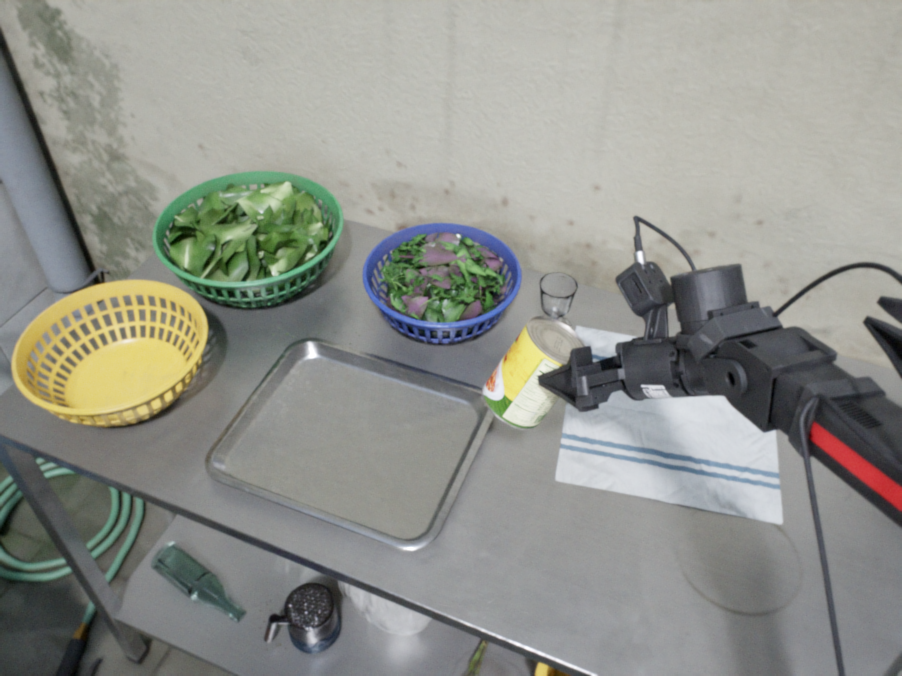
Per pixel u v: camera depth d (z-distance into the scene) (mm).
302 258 1218
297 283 1197
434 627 1472
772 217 1113
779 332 651
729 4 954
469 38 1114
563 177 1204
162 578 1533
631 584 930
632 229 1217
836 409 540
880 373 1168
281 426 1084
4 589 1726
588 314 1247
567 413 1105
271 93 1317
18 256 1849
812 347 632
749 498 1013
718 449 1066
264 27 1236
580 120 1130
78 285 1813
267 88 1313
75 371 1141
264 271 1215
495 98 1160
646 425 1091
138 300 1256
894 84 941
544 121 1154
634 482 1027
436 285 1162
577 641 881
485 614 902
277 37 1239
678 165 1117
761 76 994
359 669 1416
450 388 1119
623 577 936
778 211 1104
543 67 1099
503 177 1246
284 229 1227
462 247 1246
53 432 1073
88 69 1446
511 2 1056
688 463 1048
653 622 898
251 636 1455
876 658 872
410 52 1165
